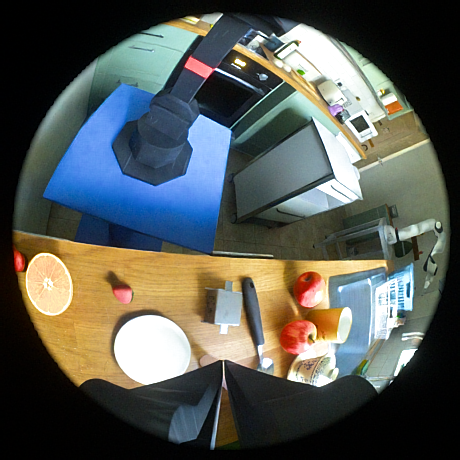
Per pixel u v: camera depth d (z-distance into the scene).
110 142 0.376
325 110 1.138
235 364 0.071
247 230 1.605
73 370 0.136
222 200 1.534
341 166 0.952
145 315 0.222
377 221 1.767
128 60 0.668
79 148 0.324
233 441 0.213
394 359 0.589
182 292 0.268
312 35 0.834
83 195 0.321
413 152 1.889
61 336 0.146
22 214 0.412
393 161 2.260
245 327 0.311
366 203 2.735
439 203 1.537
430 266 0.996
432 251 1.025
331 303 0.479
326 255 2.001
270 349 0.329
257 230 1.669
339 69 1.141
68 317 0.163
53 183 0.277
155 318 0.228
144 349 0.206
